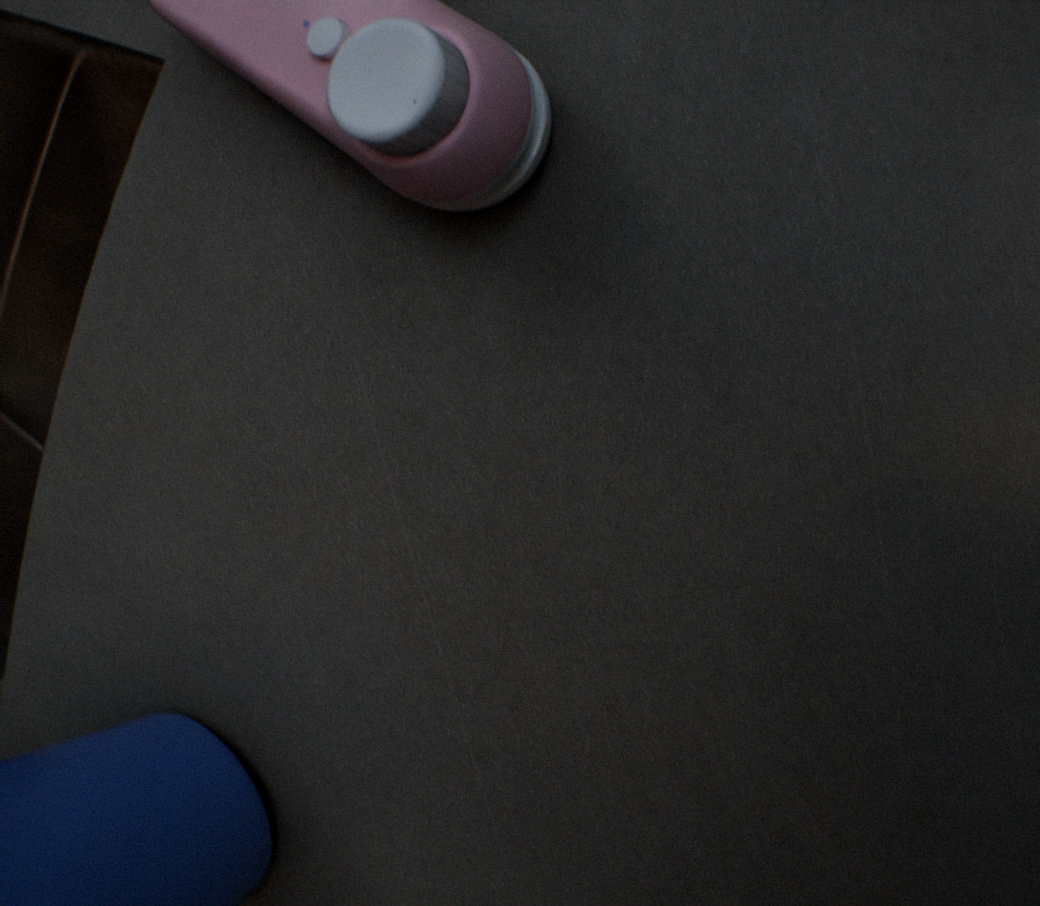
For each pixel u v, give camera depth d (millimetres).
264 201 227
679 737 210
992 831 186
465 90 161
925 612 186
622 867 221
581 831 223
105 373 256
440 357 216
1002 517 177
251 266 232
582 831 223
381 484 227
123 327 251
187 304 241
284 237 227
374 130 157
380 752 241
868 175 176
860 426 185
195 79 230
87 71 524
